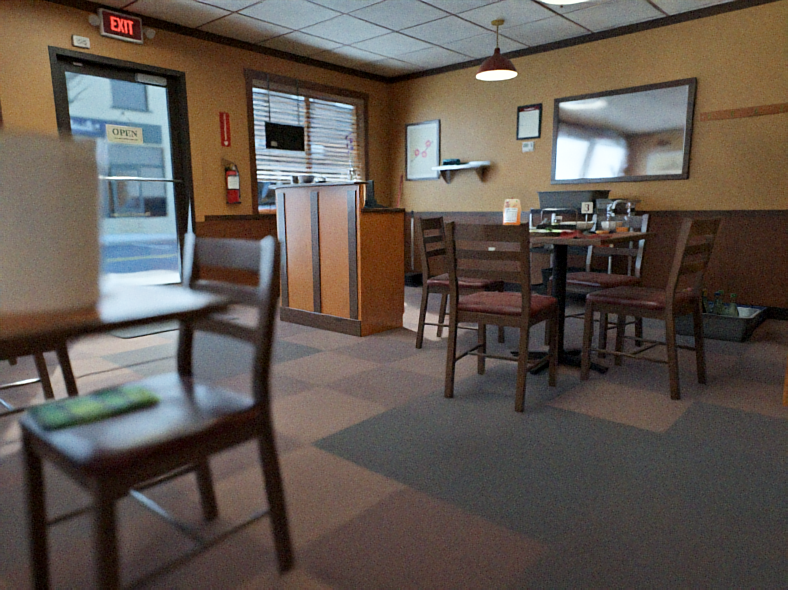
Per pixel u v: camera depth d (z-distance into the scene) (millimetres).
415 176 6550
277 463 1377
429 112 6319
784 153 4237
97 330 849
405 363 3263
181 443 1152
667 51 4666
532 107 5490
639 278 3471
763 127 4302
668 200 4791
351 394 2736
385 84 6604
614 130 5004
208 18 4532
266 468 1366
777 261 4344
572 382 2891
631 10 4471
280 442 2192
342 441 2193
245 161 5287
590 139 5153
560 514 1671
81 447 1088
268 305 1310
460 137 6087
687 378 2948
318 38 5072
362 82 6322
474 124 5951
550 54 5317
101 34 4240
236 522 1645
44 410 1248
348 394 2737
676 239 4787
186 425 1186
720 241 4576
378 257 3983
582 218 5297
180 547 1532
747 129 4369
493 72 4618
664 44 4675
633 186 4964
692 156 4634
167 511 1711
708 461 2010
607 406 2549
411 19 4583
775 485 1844
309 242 4182
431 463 2000
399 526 1613
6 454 2132
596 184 5175
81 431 1158
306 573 1415
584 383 2874
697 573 1411
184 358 1544
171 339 3924
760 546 1523
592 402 2600
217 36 4955
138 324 895
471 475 1910
